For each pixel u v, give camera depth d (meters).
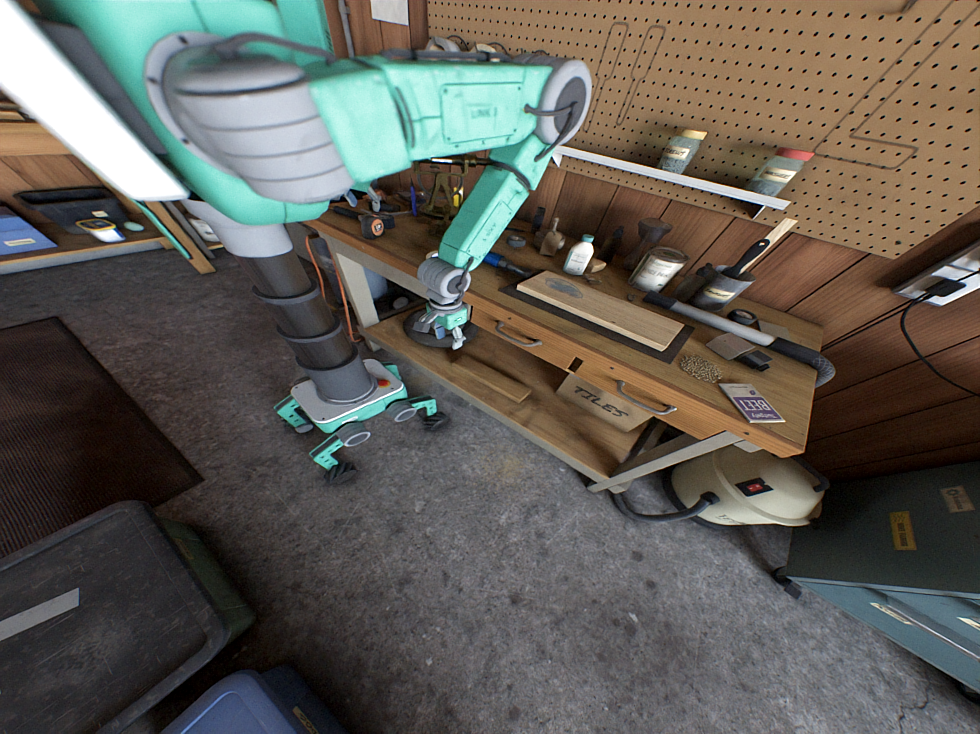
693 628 0.972
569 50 0.741
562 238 0.962
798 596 1.001
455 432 1.386
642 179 0.835
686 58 0.643
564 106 0.389
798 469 0.945
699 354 0.676
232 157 0.249
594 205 0.978
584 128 0.832
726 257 0.866
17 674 0.594
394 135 0.284
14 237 1.479
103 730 0.555
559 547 1.095
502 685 0.831
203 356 1.526
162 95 0.257
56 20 0.297
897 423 0.903
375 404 1.041
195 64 0.208
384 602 0.926
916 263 0.669
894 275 0.701
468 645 0.880
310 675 0.802
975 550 0.699
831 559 0.936
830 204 0.666
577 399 1.281
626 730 0.799
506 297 0.750
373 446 1.288
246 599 0.894
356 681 0.804
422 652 0.858
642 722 0.813
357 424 1.021
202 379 1.427
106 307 1.693
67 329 1.540
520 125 0.383
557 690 0.836
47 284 1.770
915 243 0.635
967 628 0.723
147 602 0.688
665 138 0.749
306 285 0.632
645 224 0.809
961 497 0.798
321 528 1.047
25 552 0.719
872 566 0.835
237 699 0.604
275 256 0.543
